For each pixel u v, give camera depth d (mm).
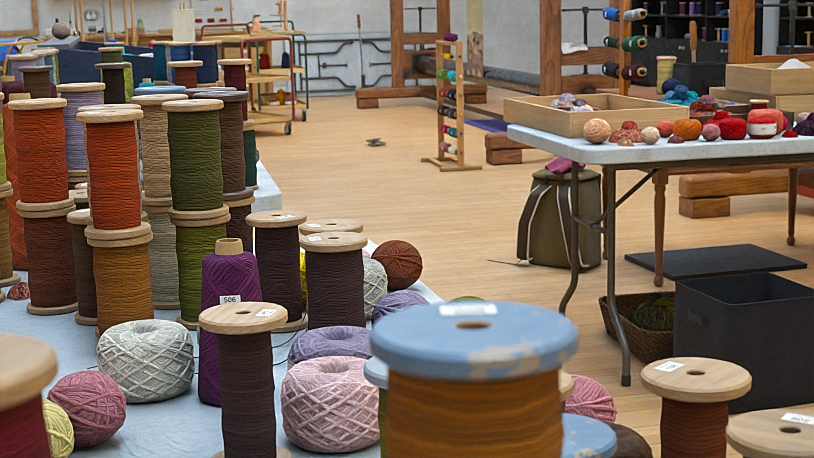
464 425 431
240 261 1257
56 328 1602
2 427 409
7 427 411
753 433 748
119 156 1416
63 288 1675
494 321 462
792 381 3365
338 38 14902
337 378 1124
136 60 4417
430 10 15163
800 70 3943
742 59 6205
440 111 8496
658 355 3783
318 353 1228
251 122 2720
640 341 3810
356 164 8643
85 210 1634
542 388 439
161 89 1804
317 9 14828
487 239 5848
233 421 1070
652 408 3401
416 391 437
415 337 443
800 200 6728
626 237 5815
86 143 1499
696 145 3409
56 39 5038
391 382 452
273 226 1527
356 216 6557
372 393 1128
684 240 5711
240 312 1080
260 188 2777
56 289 1670
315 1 14805
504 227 6143
